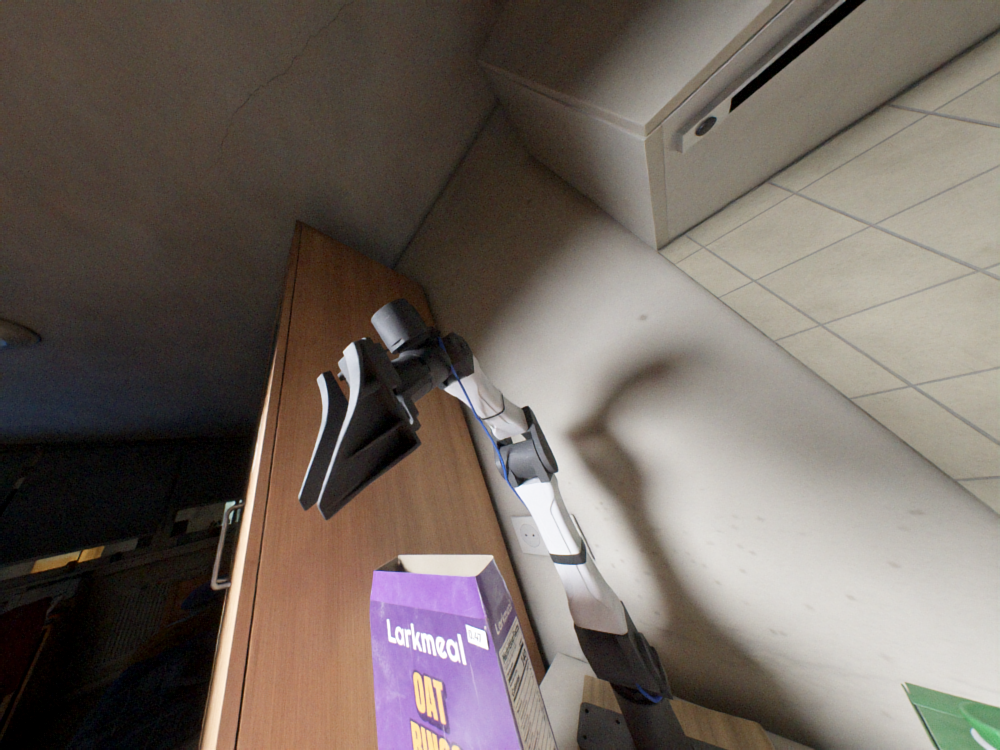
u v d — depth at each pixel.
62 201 0.887
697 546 0.357
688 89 0.237
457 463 0.624
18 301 1.174
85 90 0.689
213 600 1.762
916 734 0.231
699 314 0.392
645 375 0.435
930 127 0.265
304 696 0.265
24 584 2.104
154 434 2.918
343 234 1.220
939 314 0.248
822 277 0.304
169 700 0.866
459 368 0.314
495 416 0.368
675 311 0.416
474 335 0.807
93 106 0.716
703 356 0.381
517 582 0.563
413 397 0.218
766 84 0.238
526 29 0.430
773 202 0.344
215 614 1.508
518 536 0.570
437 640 0.223
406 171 1.033
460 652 0.207
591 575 0.302
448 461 0.606
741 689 0.310
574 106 0.348
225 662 0.272
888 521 0.256
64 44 0.621
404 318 0.253
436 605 0.234
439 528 0.487
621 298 0.483
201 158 0.864
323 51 0.715
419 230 1.262
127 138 0.785
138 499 2.736
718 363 0.368
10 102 0.680
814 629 0.278
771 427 0.322
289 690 0.261
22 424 2.126
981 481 0.223
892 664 0.244
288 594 0.299
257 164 0.910
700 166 0.312
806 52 0.230
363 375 0.158
